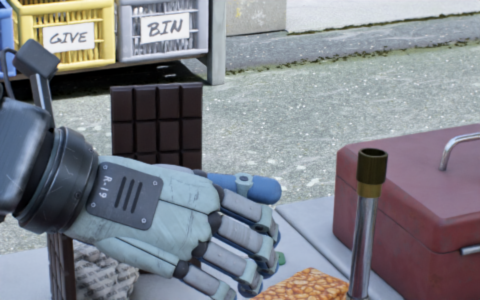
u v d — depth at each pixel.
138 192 0.655
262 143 3.050
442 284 0.817
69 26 3.215
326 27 4.087
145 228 0.650
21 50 0.688
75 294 0.733
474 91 3.465
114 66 3.361
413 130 3.154
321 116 3.245
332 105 3.330
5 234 2.528
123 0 3.250
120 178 0.656
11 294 0.856
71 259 0.722
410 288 0.845
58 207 0.632
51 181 0.630
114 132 0.834
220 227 0.665
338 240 0.948
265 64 3.678
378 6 4.354
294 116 3.241
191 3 3.351
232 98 3.372
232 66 3.666
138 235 0.653
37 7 3.155
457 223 0.804
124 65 3.374
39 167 0.632
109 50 3.296
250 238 0.676
